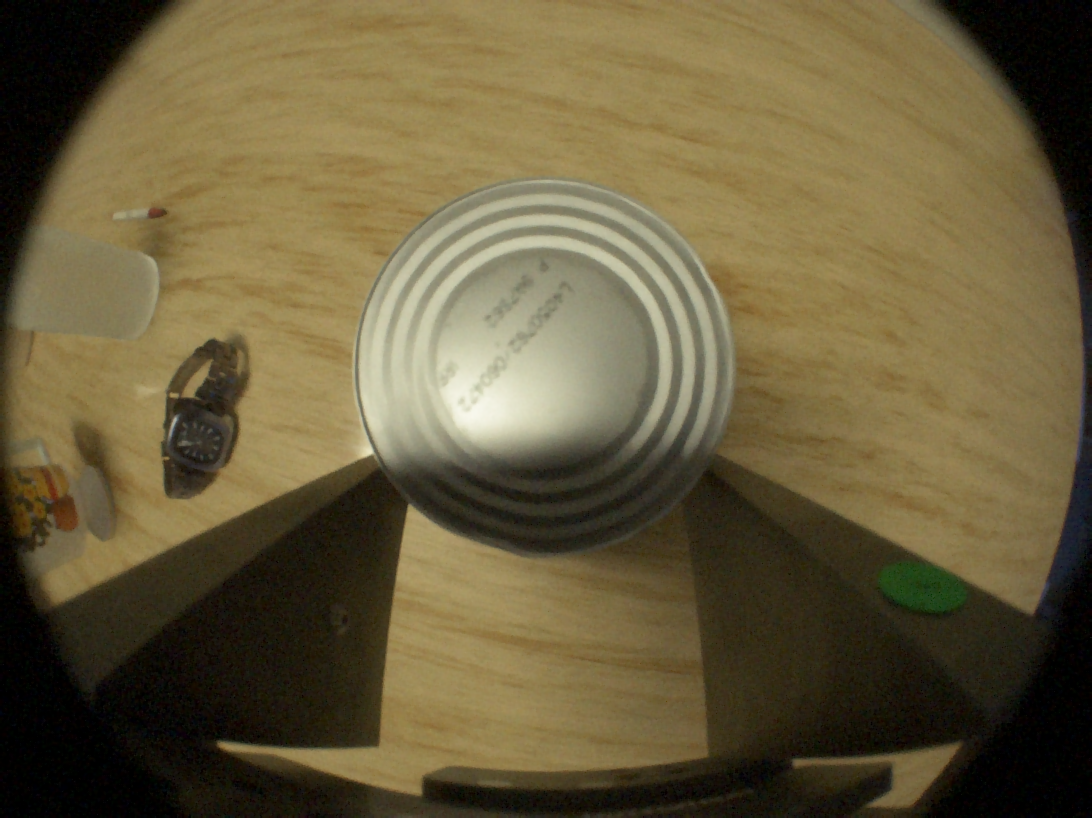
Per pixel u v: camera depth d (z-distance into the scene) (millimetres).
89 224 183
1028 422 181
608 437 83
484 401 83
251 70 179
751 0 174
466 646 188
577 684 188
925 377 182
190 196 182
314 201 182
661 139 180
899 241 179
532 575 186
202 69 178
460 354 83
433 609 188
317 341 184
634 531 84
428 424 83
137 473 188
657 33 177
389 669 189
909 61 172
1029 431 181
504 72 179
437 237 82
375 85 180
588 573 186
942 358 181
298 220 182
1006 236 177
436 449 84
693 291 82
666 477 84
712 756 61
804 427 183
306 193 182
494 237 82
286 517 57
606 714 189
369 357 83
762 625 57
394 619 188
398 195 182
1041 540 184
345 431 185
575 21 177
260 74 179
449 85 179
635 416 83
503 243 82
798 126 178
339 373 185
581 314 82
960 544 184
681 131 179
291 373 185
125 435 187
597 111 179
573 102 179
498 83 179
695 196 180
